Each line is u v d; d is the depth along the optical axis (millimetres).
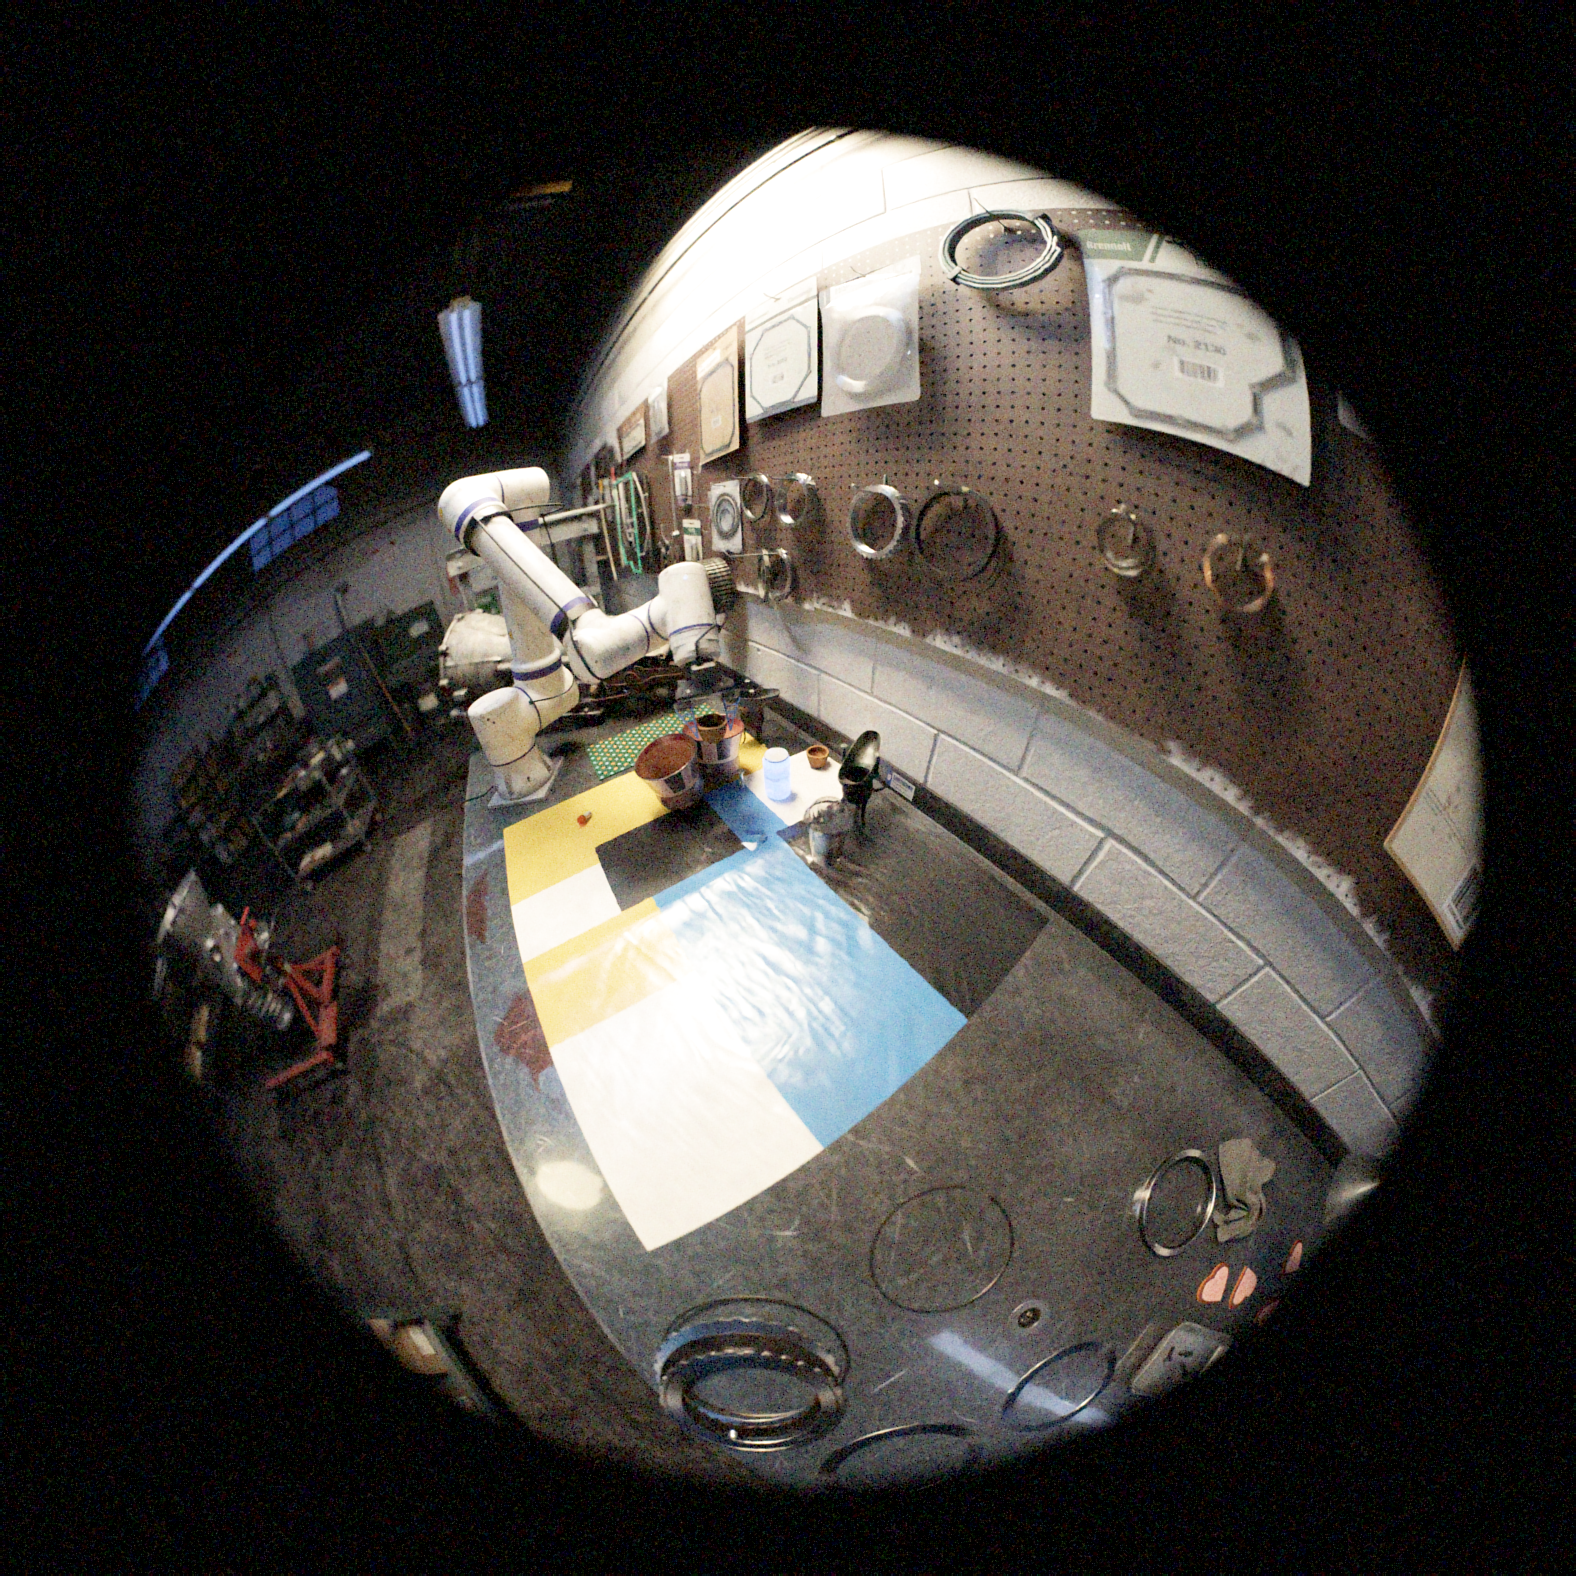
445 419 1737
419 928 1544
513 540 528
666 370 865
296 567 1323
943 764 835
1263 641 232
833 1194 372
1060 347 207
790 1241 320
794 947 674
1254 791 305
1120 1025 508
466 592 1413
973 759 761
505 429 2352
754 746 1161
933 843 863
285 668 1764
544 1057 489
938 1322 204
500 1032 505
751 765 1089
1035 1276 229
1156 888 507
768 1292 259
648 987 606
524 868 794
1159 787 458
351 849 1950
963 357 315
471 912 688
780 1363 159
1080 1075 459
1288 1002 281
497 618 1110
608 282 682
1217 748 340
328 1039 767
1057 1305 176
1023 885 756
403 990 1251
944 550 566
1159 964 518
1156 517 278
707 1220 337
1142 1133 353
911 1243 309
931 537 571
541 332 1269
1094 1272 200
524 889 748
